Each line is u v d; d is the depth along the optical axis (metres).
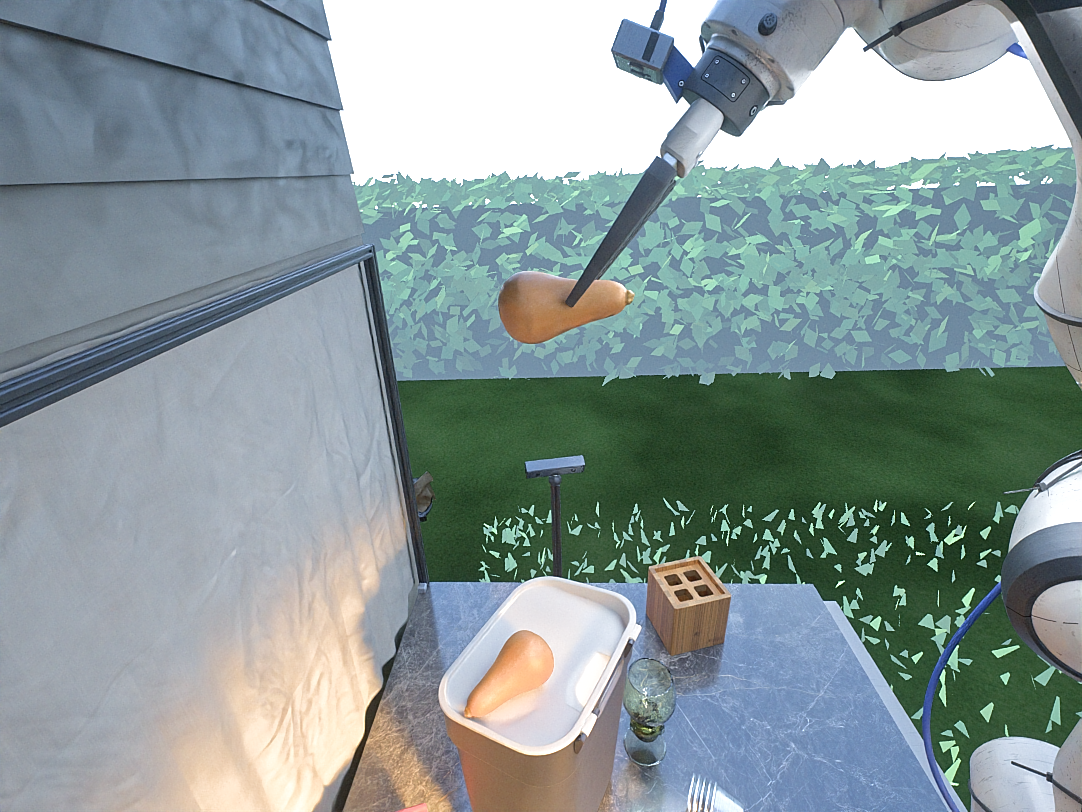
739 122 0.385
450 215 4.449
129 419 0.457
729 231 4.252
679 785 0.848
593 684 0.661
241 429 0.611
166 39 0.561
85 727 0.406
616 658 0.647
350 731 0.899
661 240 4.407
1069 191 4.195
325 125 0.951
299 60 0.856
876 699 0.969
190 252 0.593
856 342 4.780
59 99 0.443
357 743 0.924
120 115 0.503
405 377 5.094
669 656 1.071
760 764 0.873
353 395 0.925
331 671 0.831
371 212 4.302
